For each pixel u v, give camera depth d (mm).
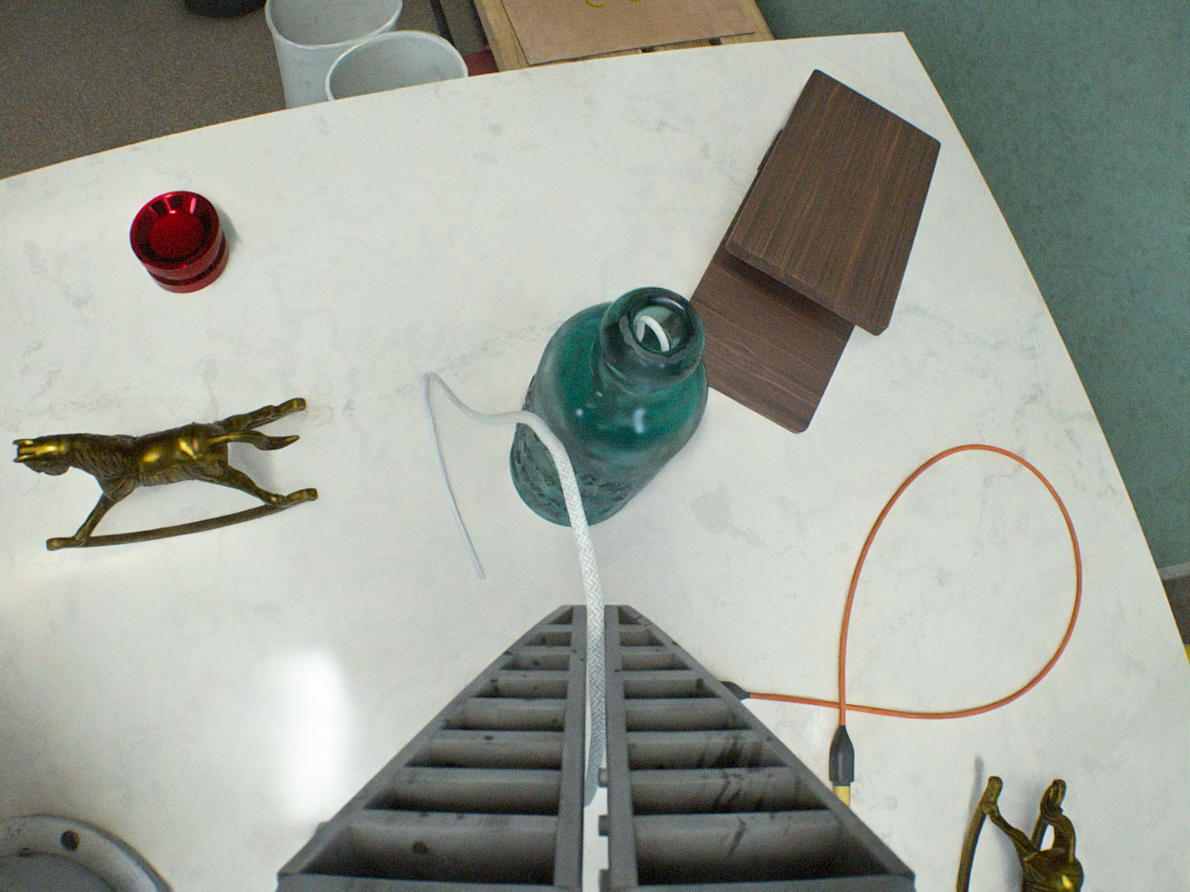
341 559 372
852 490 431
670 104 483
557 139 460
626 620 148
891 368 457
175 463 314
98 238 393
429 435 380
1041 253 615
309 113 436
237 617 356
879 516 428
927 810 388
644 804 93
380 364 403
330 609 365
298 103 908
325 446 386
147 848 319
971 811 392
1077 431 472
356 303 409
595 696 147
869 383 452
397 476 388
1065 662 426
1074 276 589
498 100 461
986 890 381
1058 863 333
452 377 408
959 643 417
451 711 109
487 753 102
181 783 330
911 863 379
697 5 844
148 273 393
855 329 460
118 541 345
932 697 406
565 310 430
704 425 425
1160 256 510
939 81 663
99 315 382
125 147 410
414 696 361
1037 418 468
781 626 402
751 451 426
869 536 422
